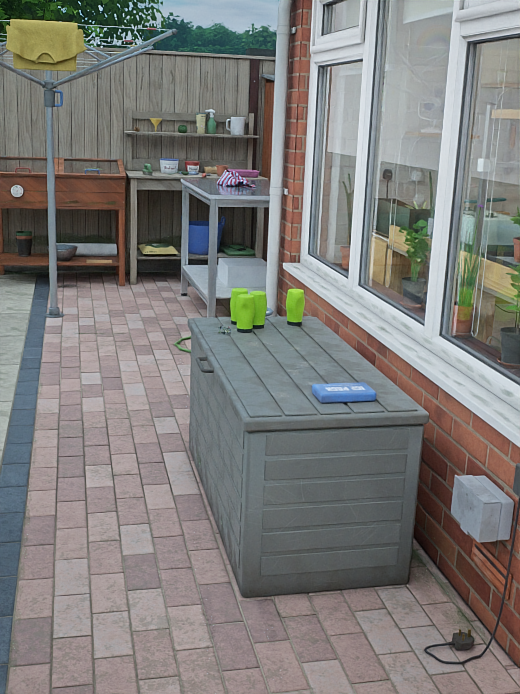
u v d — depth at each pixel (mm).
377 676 2105
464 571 2457
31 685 2019
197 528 2823
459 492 2271
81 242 7084
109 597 2400
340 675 2104
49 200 5394
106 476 3191
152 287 6616
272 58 7009
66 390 4140
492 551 2288
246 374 2643
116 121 6887
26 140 6773
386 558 2486
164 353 4842
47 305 5901
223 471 2663
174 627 2273
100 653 2151
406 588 2513
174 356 4797
